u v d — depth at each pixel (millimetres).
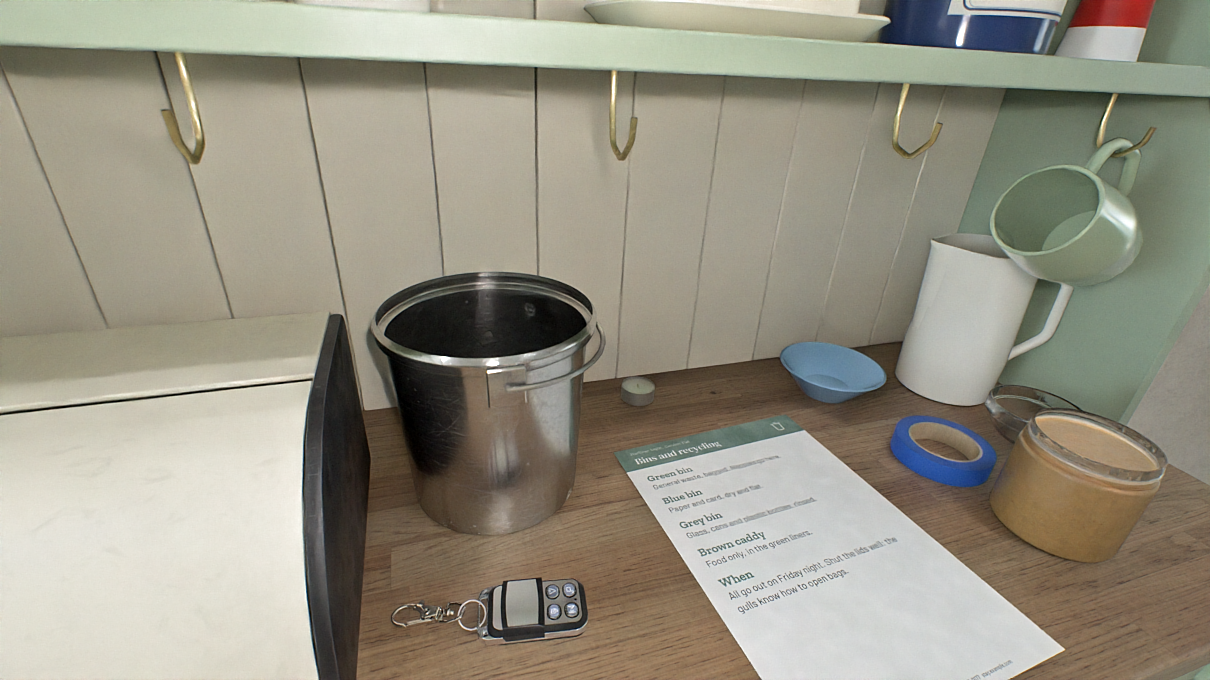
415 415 400
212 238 473
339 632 305
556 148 527
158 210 451
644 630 377
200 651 276
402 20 242
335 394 373
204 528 287
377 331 386
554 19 478
